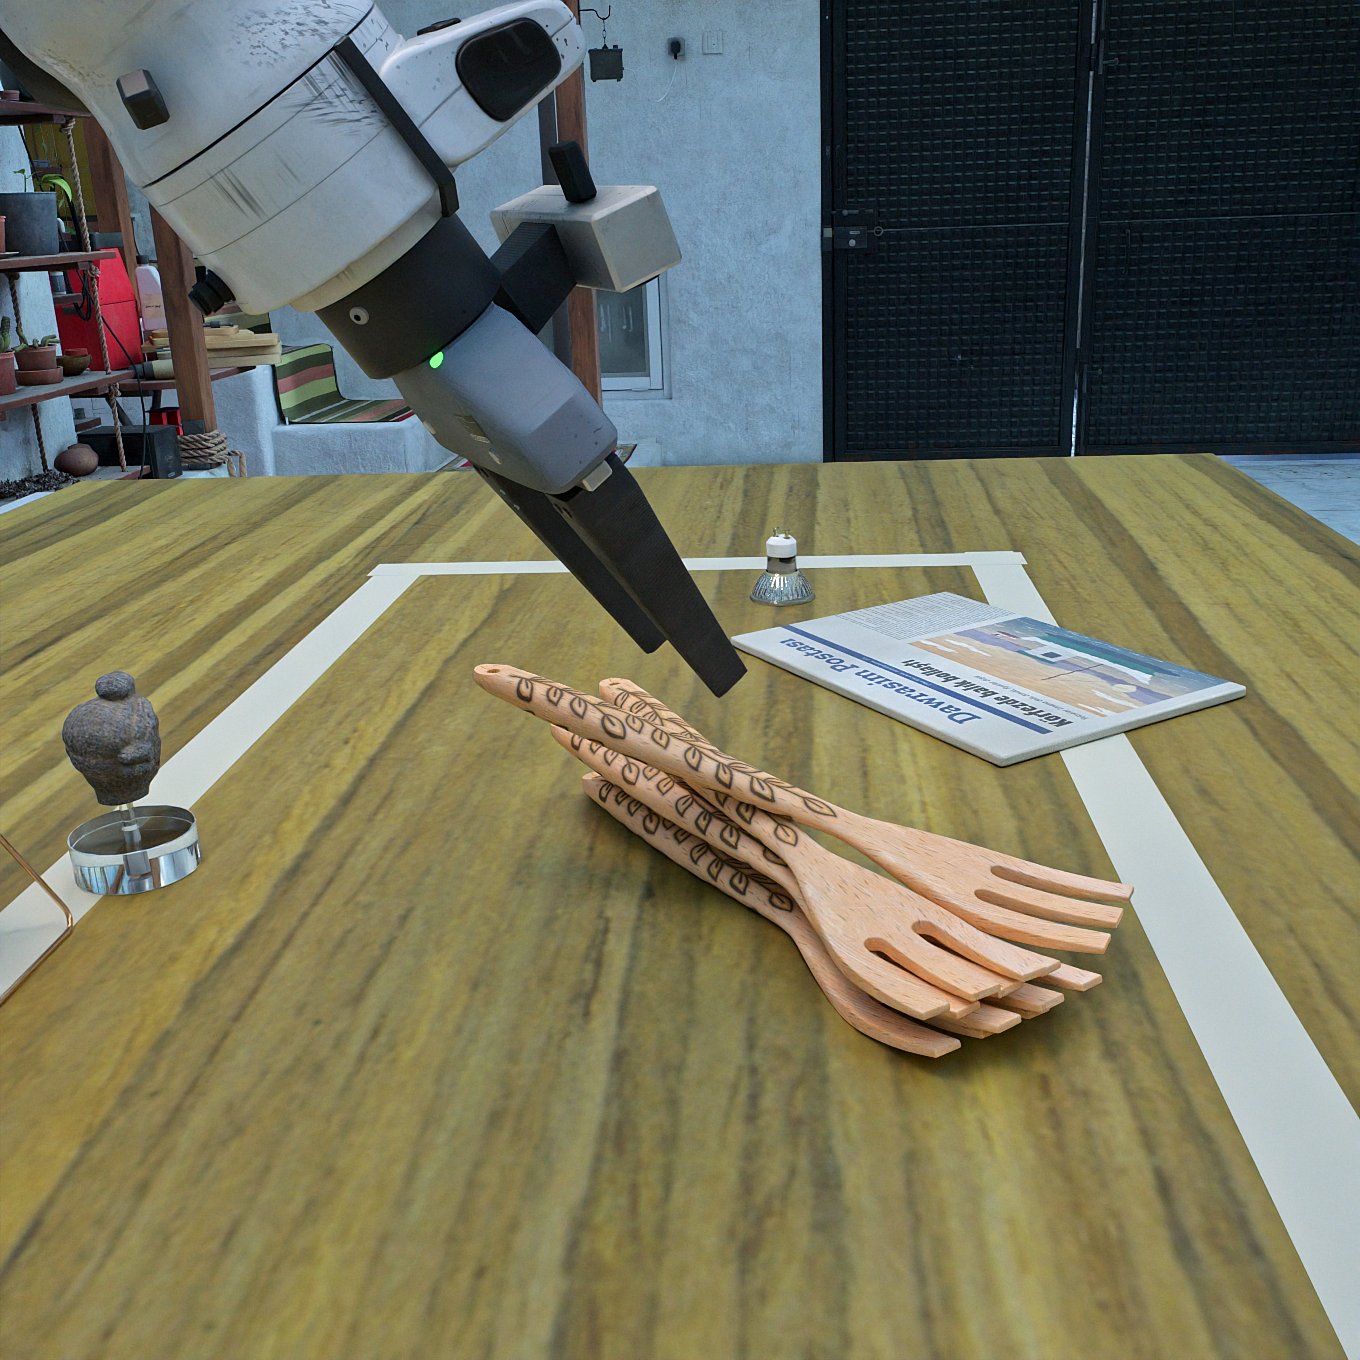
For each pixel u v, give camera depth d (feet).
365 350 1.458
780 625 3.340
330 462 18.526
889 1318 1.280
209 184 1.290
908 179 19.278
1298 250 19.019
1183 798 2.326
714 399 20.418
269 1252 1.392
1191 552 3.841
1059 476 4.897
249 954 1.953
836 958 1.712
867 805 2.347
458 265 1.437
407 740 2.713
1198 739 2.566
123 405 18.283
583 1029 1.745
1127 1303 1.287
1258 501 4.406
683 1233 1.395
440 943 1.962
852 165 19.300
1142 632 3.183
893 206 19.409
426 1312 1.309
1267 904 1.978
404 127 1.311
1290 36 18.221
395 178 1.323
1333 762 2.444
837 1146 1.513
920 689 2.807
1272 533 4.009
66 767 2.647
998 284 19.568
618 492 1.498
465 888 2.117
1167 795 2.339
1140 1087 1.591
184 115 1.254
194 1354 1.271
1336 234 18.898
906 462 5.254
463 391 1.425
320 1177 1.497
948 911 1.819
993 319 19.734
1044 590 3.540
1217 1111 1.545
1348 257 18.979
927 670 2.915
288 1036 1.755
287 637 3.400
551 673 3.065
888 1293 1.309
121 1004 1.842
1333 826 2.205
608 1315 1.297
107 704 2.118
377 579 3.895
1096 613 3.335
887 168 19.263
